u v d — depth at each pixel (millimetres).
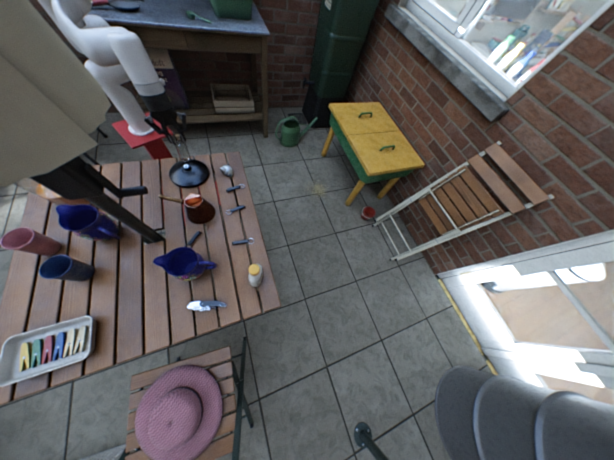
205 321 623
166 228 730
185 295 645
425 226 1670
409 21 1353
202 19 1188
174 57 1624
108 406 997
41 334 536
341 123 1535
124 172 799
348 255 1628
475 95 1101
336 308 1420
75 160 388
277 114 2259
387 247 1733
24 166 245
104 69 768
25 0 246
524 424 866
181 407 648
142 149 1713
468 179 1183
